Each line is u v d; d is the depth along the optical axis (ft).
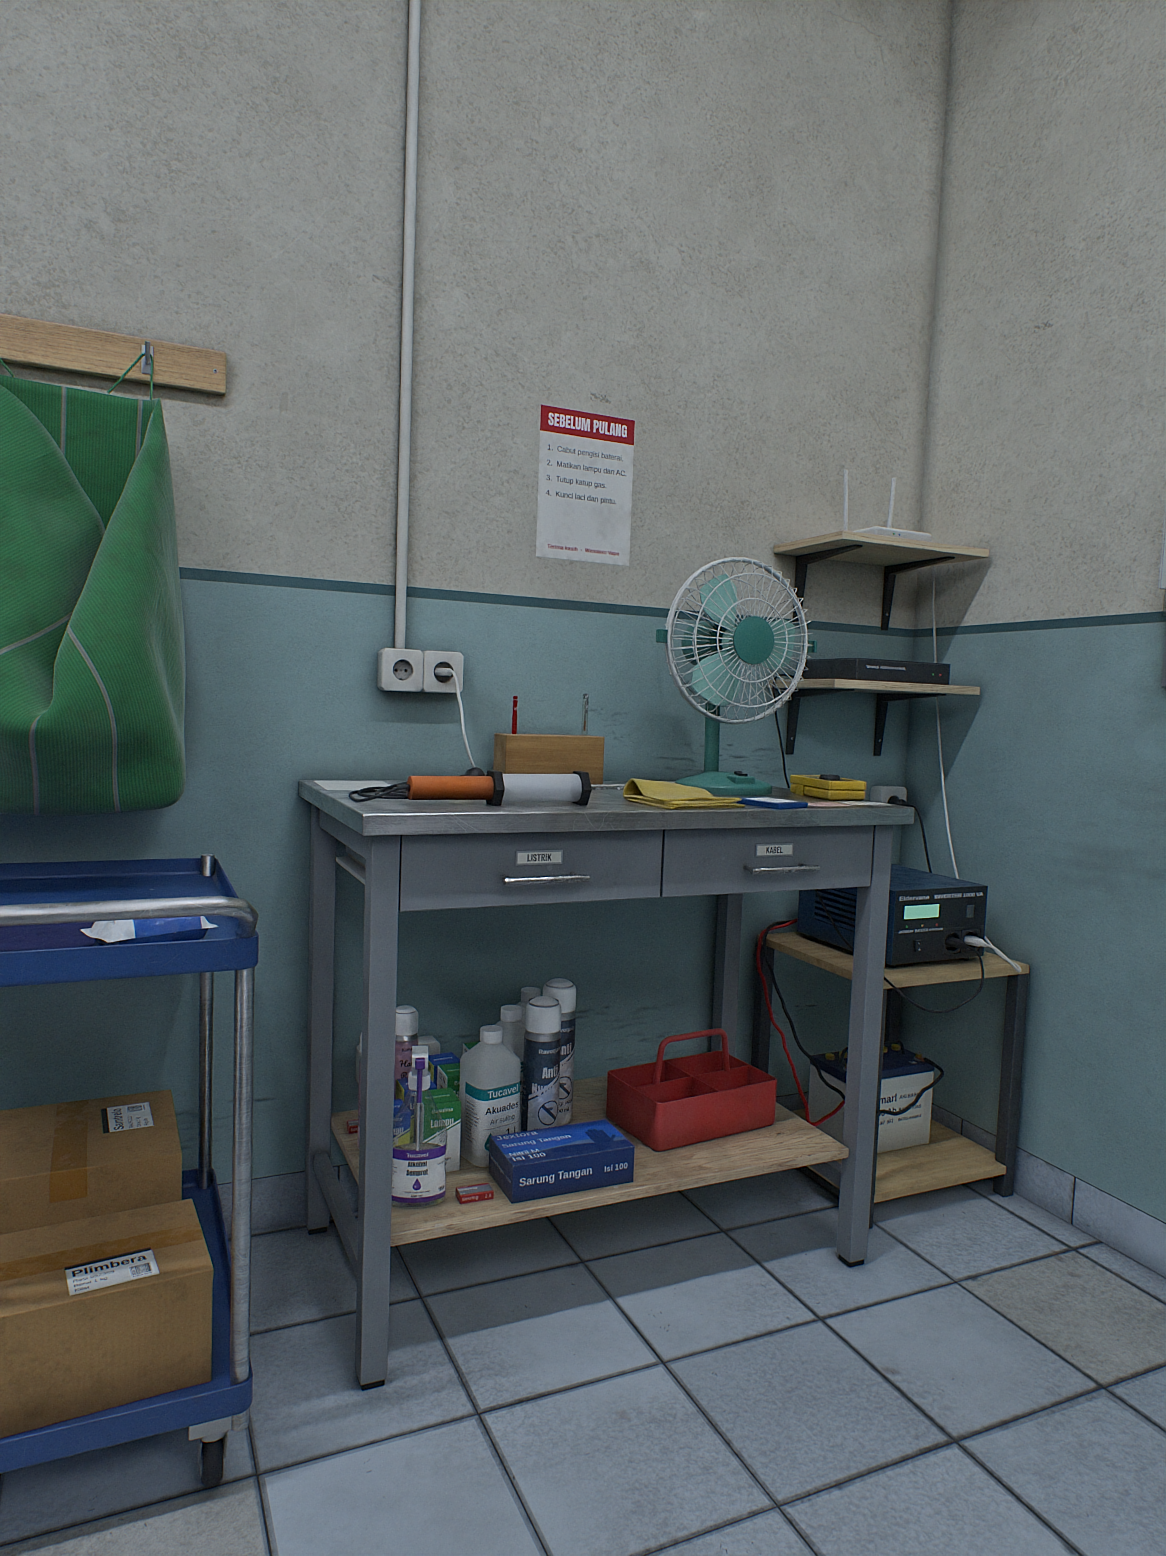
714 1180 5.616
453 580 6.384
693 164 6.844
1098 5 6.486
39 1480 4.184
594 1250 6.107
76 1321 3.919
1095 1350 5.316
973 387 7.432
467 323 6.285
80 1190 4.643
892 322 7.651
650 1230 6.365
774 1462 4.438
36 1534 3.918
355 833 5.031
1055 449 6.776
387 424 6.131
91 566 4.865
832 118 7.277
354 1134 5.941
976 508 7.403
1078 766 6.606
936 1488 4.323
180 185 5.552
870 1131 5.982
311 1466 4.315
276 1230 6.197
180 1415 3.953
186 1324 4.122
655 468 6.915
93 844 5.643
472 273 6.272
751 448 7.222
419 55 6.029
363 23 5.881
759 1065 7.505
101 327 5.449
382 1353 4.807
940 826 7.720
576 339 6.596
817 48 7.176
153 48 5.442
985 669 7.321
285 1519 4.033
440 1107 5.461
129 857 5.727
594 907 7.000
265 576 5.908
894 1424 4.704
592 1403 4.769
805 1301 5.660
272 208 5.758
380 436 6.119
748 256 7.082
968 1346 5.310
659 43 6.667
